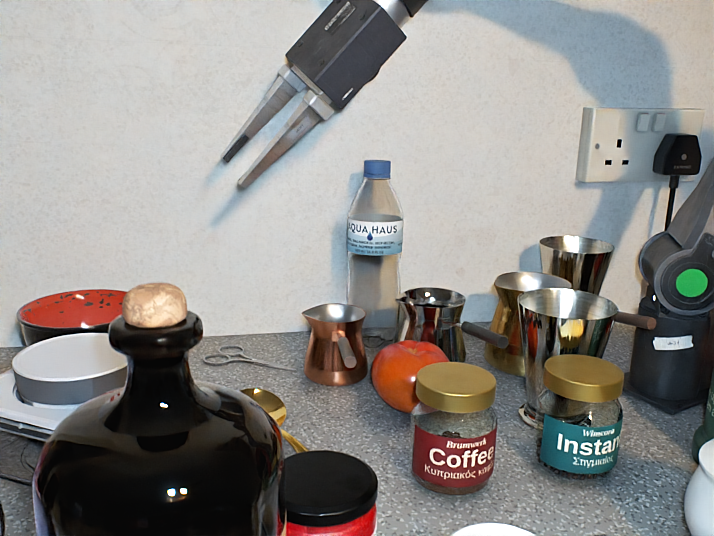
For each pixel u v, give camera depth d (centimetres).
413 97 80.0
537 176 85.9
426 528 49.0
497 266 88.1
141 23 72.1
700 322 66.1
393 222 75.1
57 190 74.8
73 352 56.2
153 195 77.0
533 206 86.9
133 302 28.5
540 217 87.5
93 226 76.6
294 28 75.3
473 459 51.1
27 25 70.0
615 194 88.8
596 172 84.5
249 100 76.4
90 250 77.2
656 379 68.2
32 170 73.8
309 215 81.3
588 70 83.5
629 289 93.1
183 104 75.1
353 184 81.3
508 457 58.3
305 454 42.7
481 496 52.9
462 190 84.3
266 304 83.1
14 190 73.9
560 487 54.3
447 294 75.7
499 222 86.5
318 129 78.8
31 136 72.8
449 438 50.5
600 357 60.7
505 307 74.2
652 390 68.6
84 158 74.5
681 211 68.3
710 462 44.1
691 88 86.9
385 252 75.4
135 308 28.5
